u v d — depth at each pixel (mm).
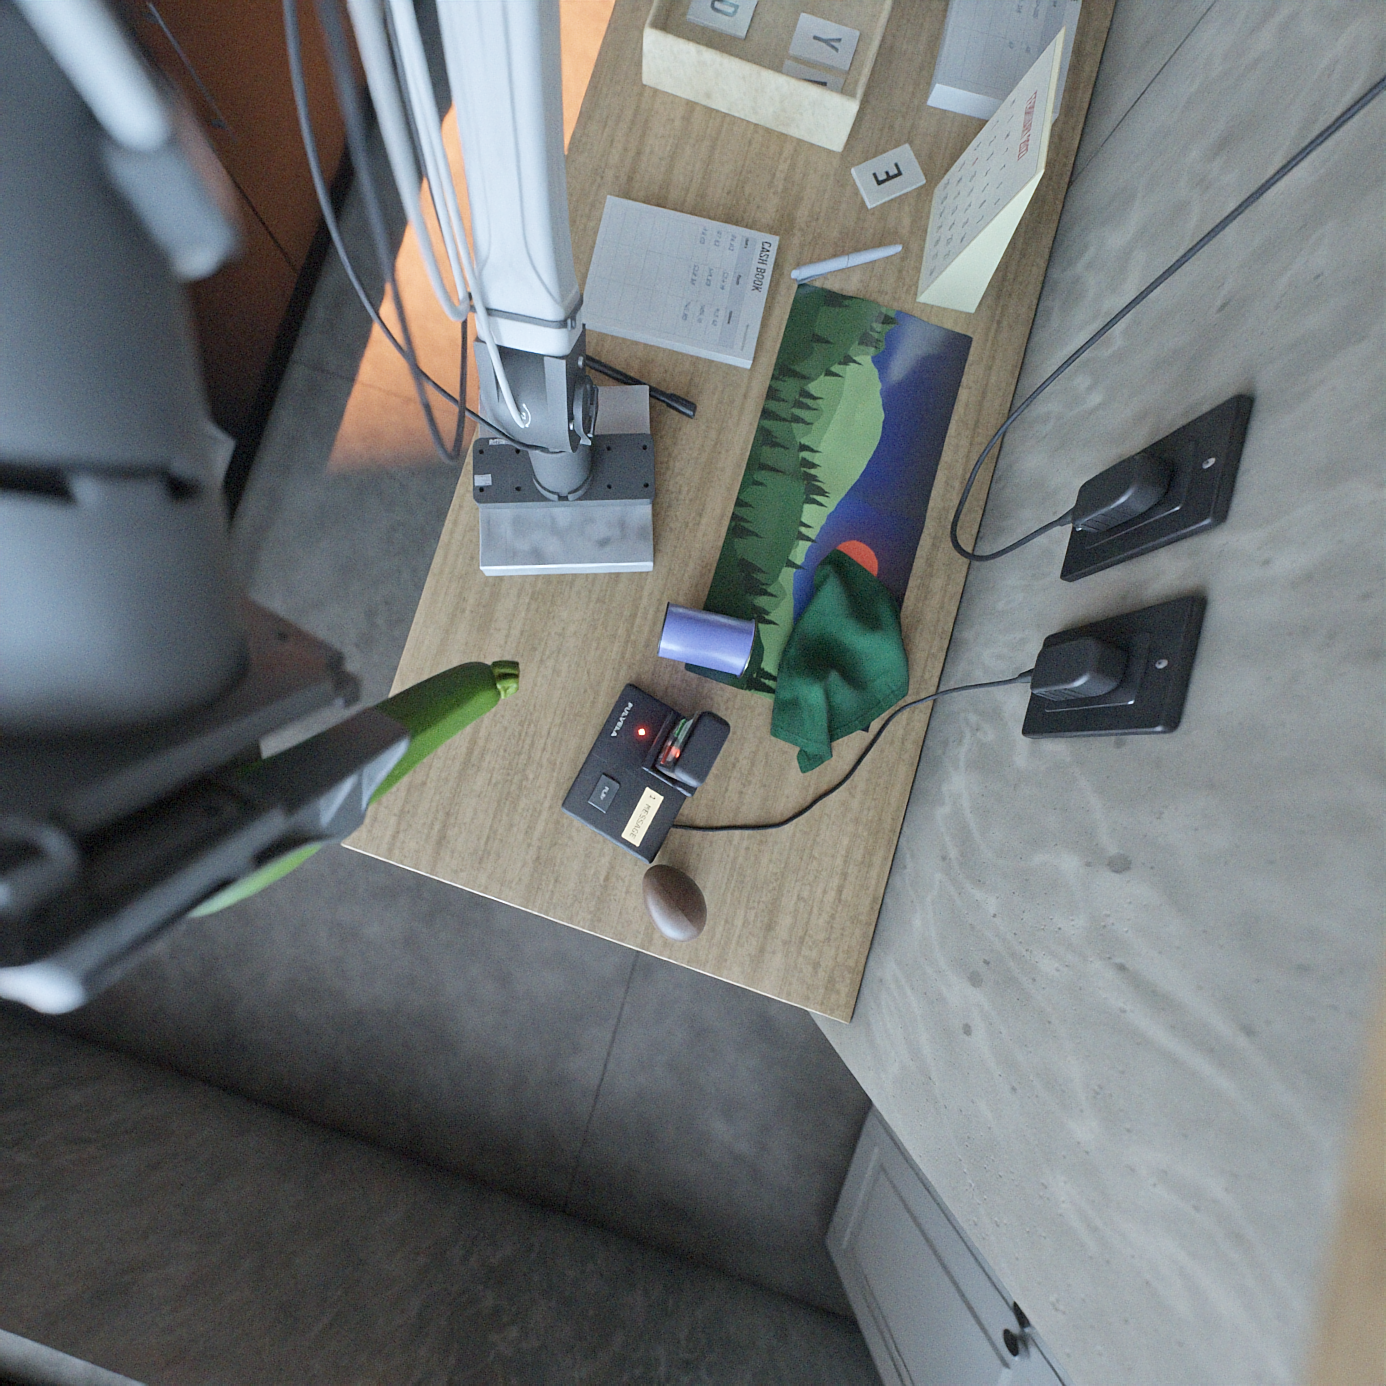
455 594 429
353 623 1189
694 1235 1106
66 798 77
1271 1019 173
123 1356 690
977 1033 289
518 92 179
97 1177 884
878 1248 962
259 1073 1128
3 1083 984
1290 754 189
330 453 1214
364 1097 1125
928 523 432
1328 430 207
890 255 447
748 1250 1104
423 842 417
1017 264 446
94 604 75
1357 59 238
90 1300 732
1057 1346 207
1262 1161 166
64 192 53
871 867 415
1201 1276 172
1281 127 266
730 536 431
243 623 109
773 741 421
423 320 1234
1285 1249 156
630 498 405
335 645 1186
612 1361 874
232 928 1148
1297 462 214
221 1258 831
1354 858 165
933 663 425
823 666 404
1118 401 322
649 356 442
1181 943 205
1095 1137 215
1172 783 226
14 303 54
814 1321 1064
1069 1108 229
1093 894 246
